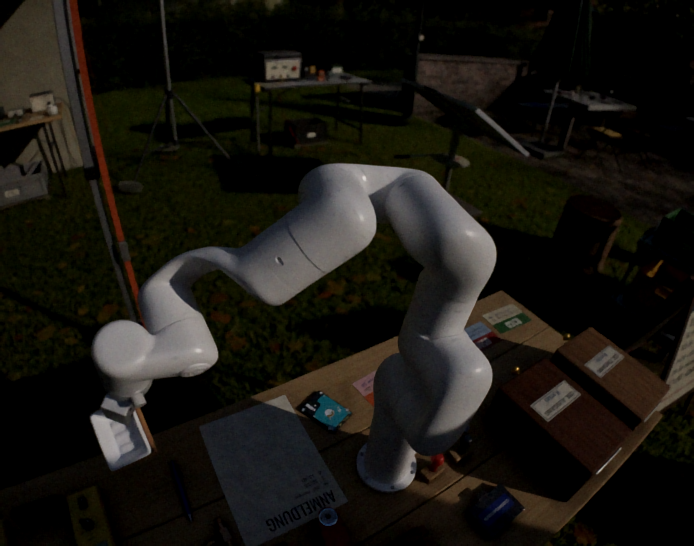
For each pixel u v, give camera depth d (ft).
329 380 3.301
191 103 19.783
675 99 27.403
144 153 11.351
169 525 2.268
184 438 2.773
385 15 29.128
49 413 5.347
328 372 3.368
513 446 2.816
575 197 9.317
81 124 4.112
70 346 6.498
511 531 2.350
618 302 7.309
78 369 6.089
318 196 1.460
